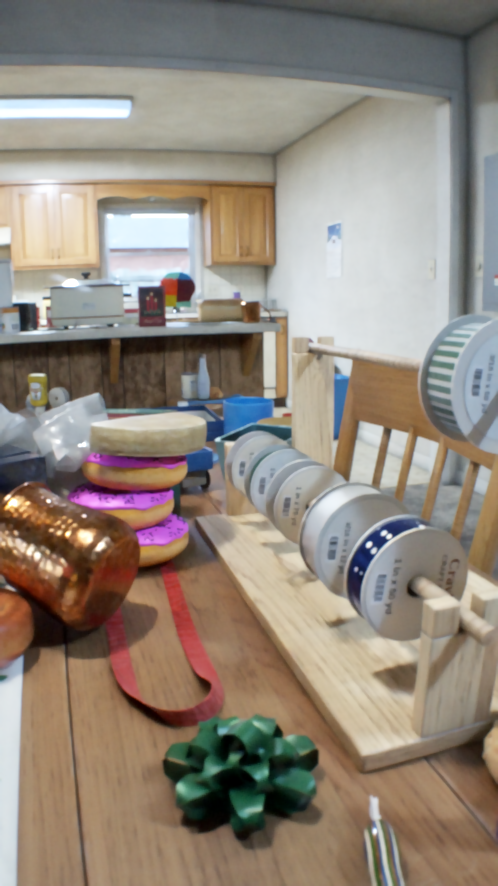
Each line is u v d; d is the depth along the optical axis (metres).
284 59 2.795
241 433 0.821
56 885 0.260
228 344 3.048
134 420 0.600
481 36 2.874
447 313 3.326
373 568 0.368
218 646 0.474
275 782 0.306
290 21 2.759
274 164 5.895
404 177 3.771
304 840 0.288
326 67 2.855
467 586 0.529
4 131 4.648
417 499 3.283
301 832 0.293
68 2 2.488
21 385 2.829
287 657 0.444
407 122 3.652
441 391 0.410
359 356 0.594
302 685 0.417
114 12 2.550
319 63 2.841
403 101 3.660
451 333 0.421
